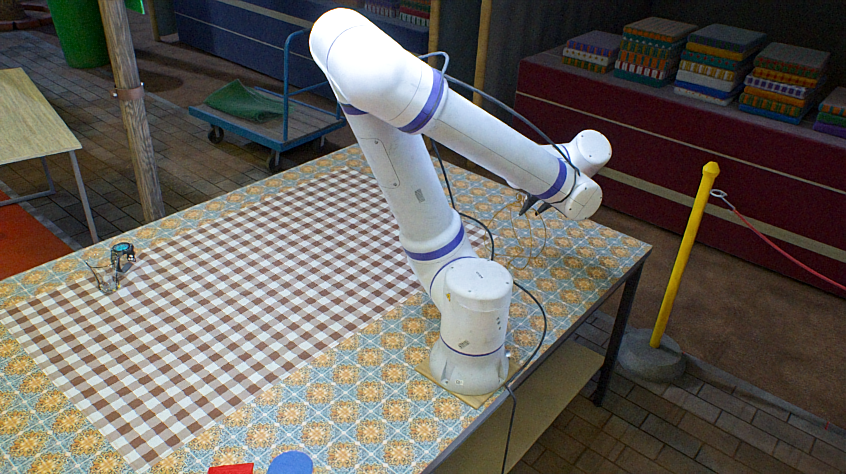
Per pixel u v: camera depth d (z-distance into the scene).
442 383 1.495
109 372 1.488
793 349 2.887
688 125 3.391
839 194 3.046
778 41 5.139
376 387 1.498
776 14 5.069
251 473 1.273
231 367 1.525
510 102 4.334
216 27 5.906
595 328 2.933
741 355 2.831
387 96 1.061
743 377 2.709
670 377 2.641
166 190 3.811
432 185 1.383
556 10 4.356
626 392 2.592
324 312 1.722
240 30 5.680
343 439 1.362
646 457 2.316
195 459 1.297
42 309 1.665
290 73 5.450
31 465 1.263
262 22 5.430
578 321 1.777
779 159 3.160
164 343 1.582
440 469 1.949
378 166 1.321
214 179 3.967
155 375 1.488
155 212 2.339
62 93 5.067
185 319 1.664
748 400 2.594
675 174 3.544
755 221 3.356
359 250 1.993
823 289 3.267
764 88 3.202
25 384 1.442
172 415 1.390
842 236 3.109
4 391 1.421
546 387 2.275
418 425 1.407
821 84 3.282
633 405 2.533
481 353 1.438
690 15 5.501
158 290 1.762
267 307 1.726
